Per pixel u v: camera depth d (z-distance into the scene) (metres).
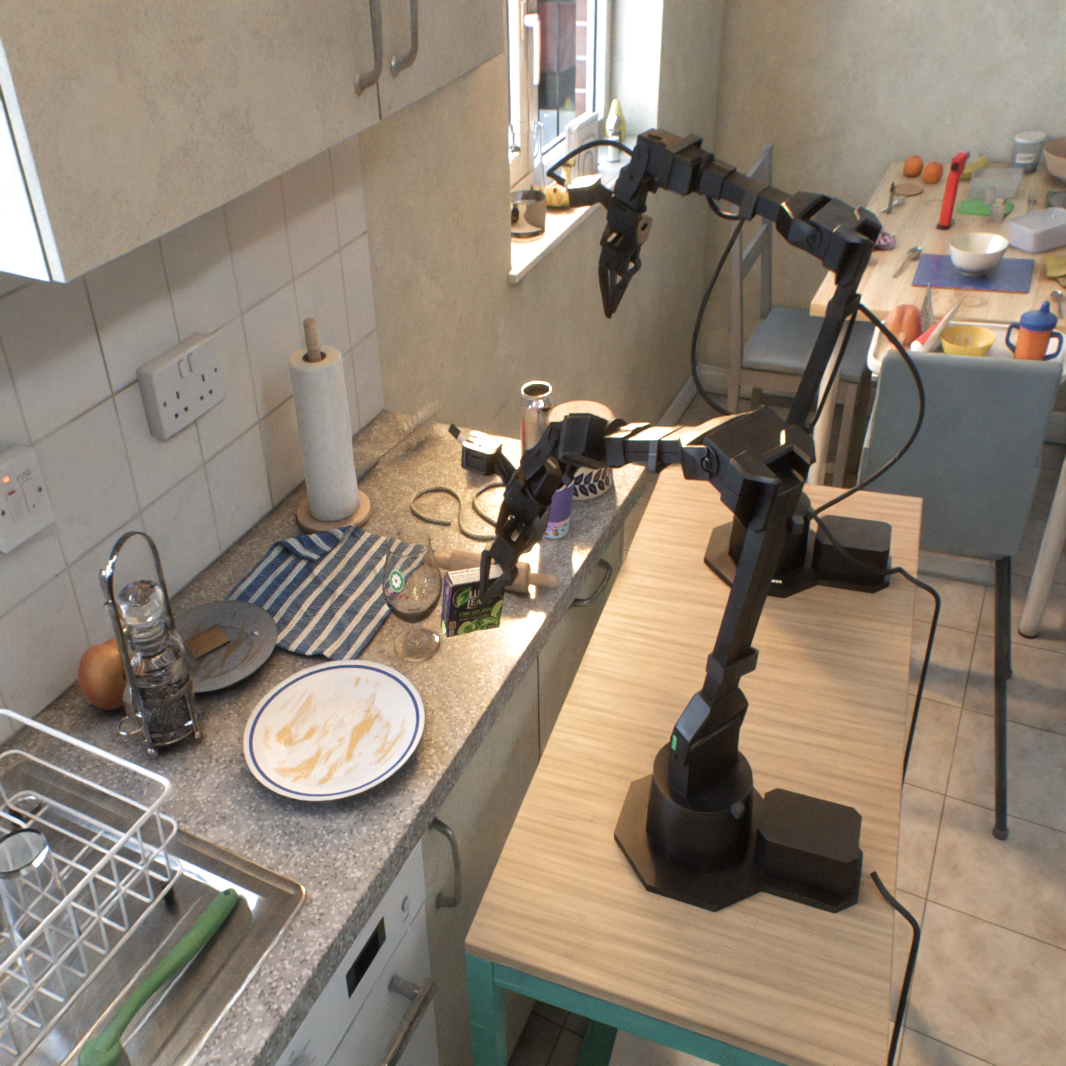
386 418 2.145
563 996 1.170
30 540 1.427
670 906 1.212
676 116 3.526
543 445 1.271
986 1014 2.185
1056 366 2.107
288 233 1.794
